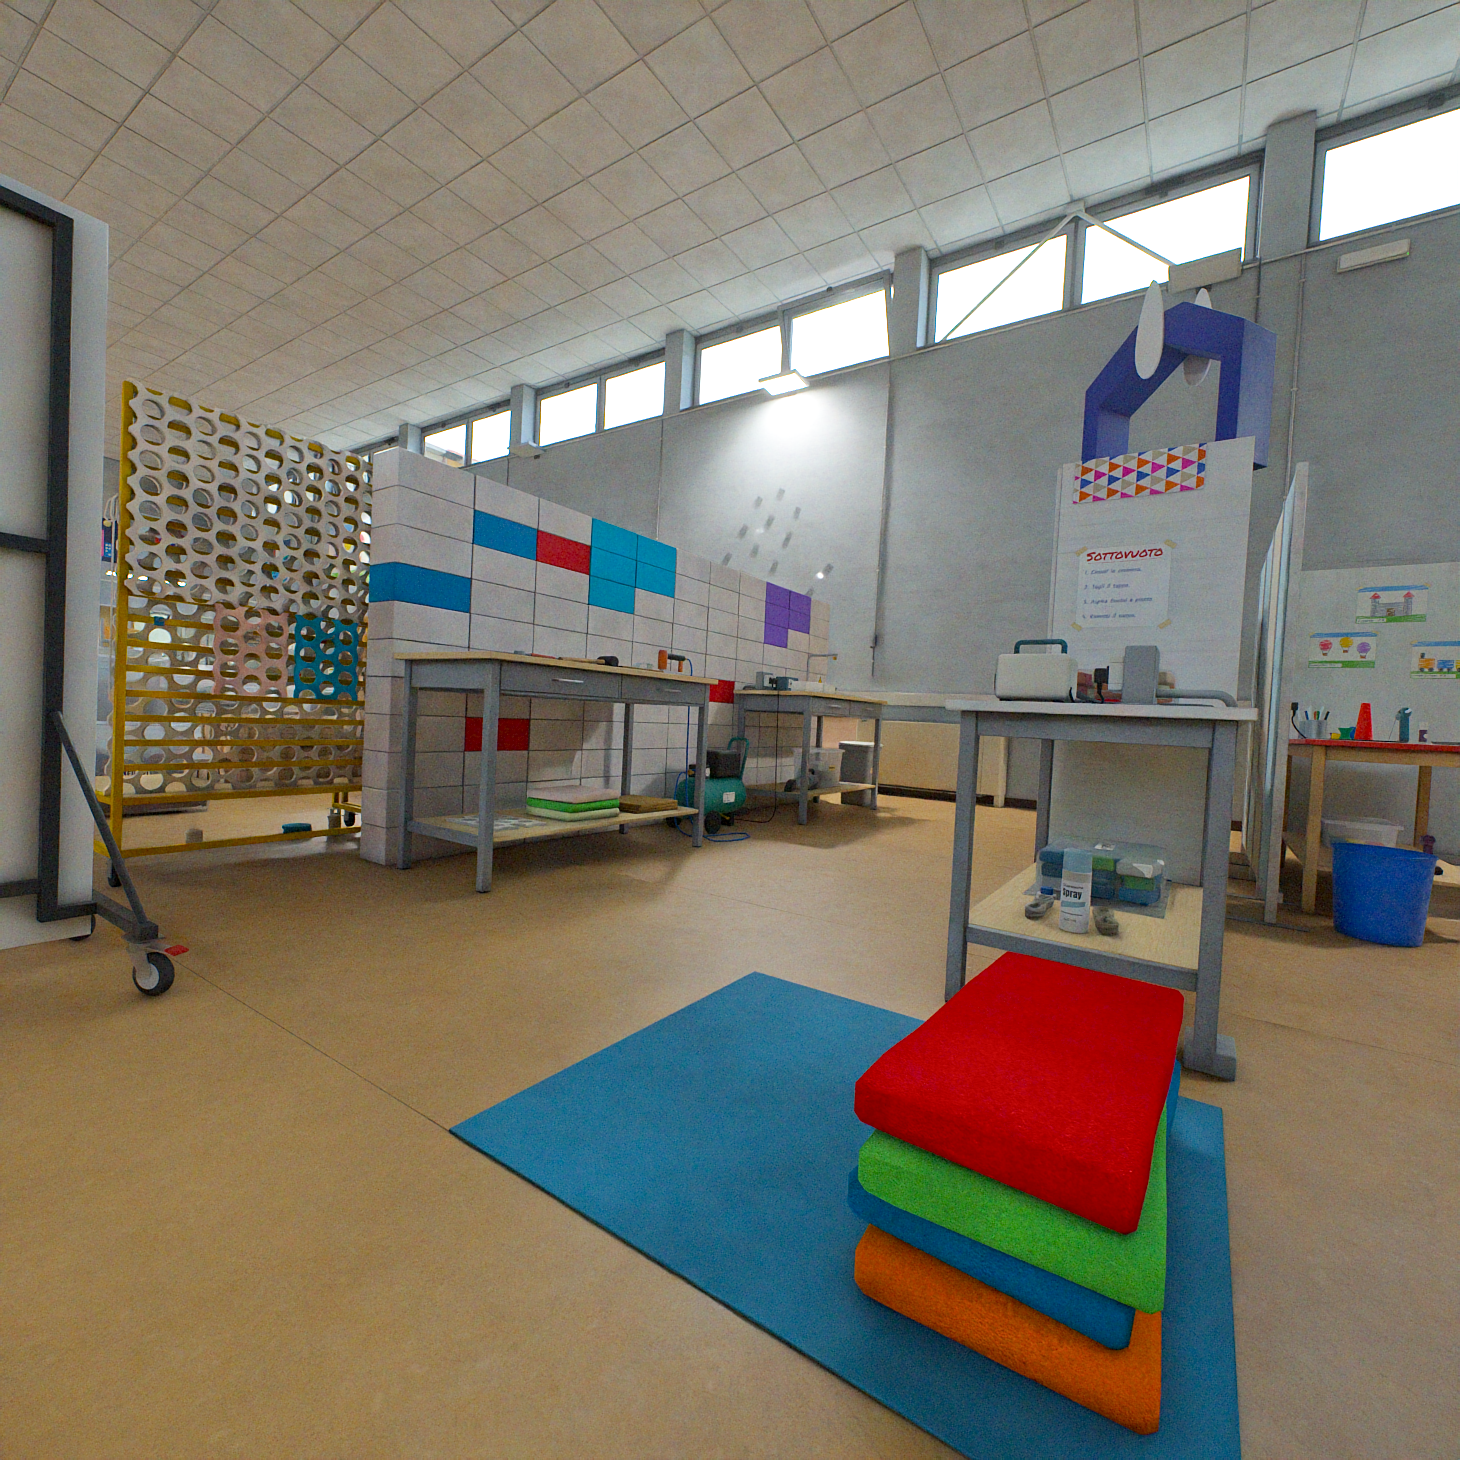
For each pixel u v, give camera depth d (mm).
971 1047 975
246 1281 817
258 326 8962
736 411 8048
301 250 7387
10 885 1574
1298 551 2610
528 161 6022
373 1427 661
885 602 7015
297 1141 1076
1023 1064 933
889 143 5646
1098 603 2639
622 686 3074
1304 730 3825
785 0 4571
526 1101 1206
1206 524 2452
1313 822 2866
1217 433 2613
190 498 2451
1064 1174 732
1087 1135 775
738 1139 1128
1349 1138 1233
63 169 6415
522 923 2207
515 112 5541
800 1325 789
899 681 6927
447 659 2671
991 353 6454
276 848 3102
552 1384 711
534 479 10004
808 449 7518
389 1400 687
